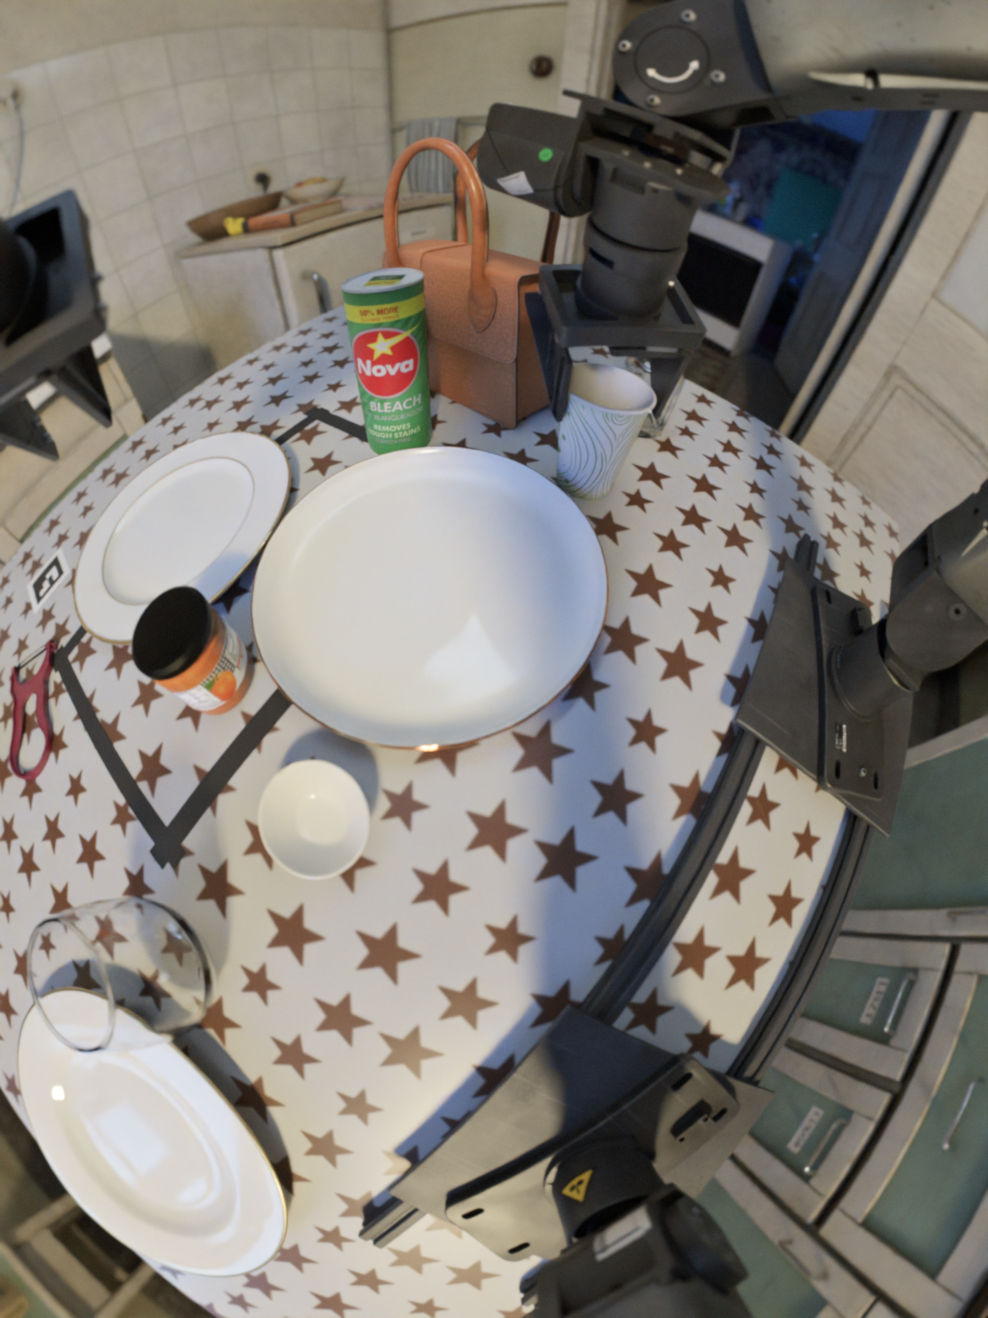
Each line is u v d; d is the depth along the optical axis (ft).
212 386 1.596
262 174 2.022
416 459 1.225
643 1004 0.692
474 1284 0.299
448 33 1.275
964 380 1.559
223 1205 0.334
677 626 1.081
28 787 0.776
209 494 1.220
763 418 5.682
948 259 1.049
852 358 2.277
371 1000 0.686
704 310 6.150
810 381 3.148
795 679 0.934
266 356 1.701
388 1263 0.325
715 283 5.533
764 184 11.699
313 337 1.775
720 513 1.278
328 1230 0.364
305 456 1.319
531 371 1.259
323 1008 0.666
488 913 0.784
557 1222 0.359
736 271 5.048
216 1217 0.306
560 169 0.423
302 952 0.719
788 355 6.189
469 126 2.257
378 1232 0.353
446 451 1.222
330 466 1.294
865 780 0.786
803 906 0.768
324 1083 0.581
